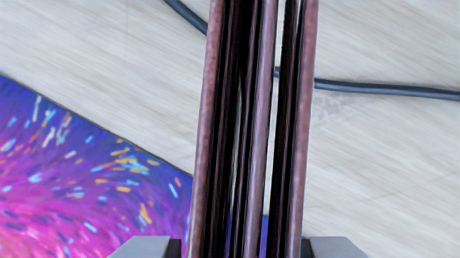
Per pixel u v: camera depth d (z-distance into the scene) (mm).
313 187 473
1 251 437
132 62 462
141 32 465
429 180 485
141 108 460
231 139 205
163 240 200
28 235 440
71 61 456
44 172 445
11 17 453
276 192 204
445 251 482
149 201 453
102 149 451
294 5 201
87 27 460
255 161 180
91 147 450
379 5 491
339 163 477
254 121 183
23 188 442
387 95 486
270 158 470
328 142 477
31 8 456
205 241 188
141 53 464
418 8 495
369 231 476
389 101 486
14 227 439
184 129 463
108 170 450
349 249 192
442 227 483
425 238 481
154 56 465
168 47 467
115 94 459
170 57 466
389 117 485
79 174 448
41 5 457
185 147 462
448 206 485
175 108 464
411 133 486
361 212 476
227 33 191
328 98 480
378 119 483
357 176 478
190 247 178
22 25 454
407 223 480
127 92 460
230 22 191
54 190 445
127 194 451
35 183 443
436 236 482
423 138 487
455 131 491
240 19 206
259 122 182
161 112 462
